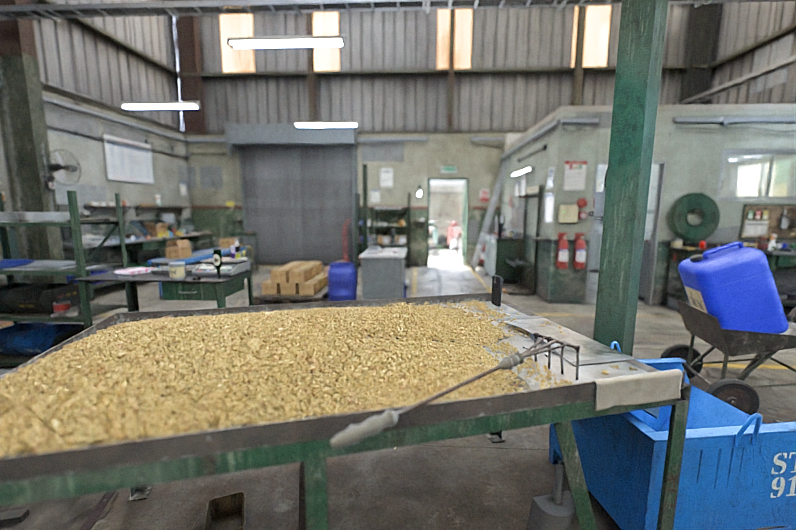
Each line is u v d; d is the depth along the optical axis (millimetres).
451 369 1151
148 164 7687
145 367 1028
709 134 5092
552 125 5357
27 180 5165
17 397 894
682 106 5057
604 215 2189
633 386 1053
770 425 1422
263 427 824
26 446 758
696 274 2493
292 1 4333
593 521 1111
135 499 1772
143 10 4539
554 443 2005
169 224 7779
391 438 903
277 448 837
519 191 7220
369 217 8989
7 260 3307
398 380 1040
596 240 8168
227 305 5381
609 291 2206
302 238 9093
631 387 1051
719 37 8022
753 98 7183
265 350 1118
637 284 2205
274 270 5356
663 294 5399
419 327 1403
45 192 5135
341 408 907
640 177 2044
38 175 5048
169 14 4613
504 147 8589
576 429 1801
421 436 922
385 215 8962
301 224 9041
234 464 819
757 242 5148
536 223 5937
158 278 2864
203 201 9140
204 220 9210
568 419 1025
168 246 5727
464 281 7256
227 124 8540
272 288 5391
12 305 3055
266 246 9168
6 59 4933
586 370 1218
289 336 1210
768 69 5962
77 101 6073
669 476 1153
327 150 8748
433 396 916
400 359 1167
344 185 8864
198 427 822
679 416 1126
